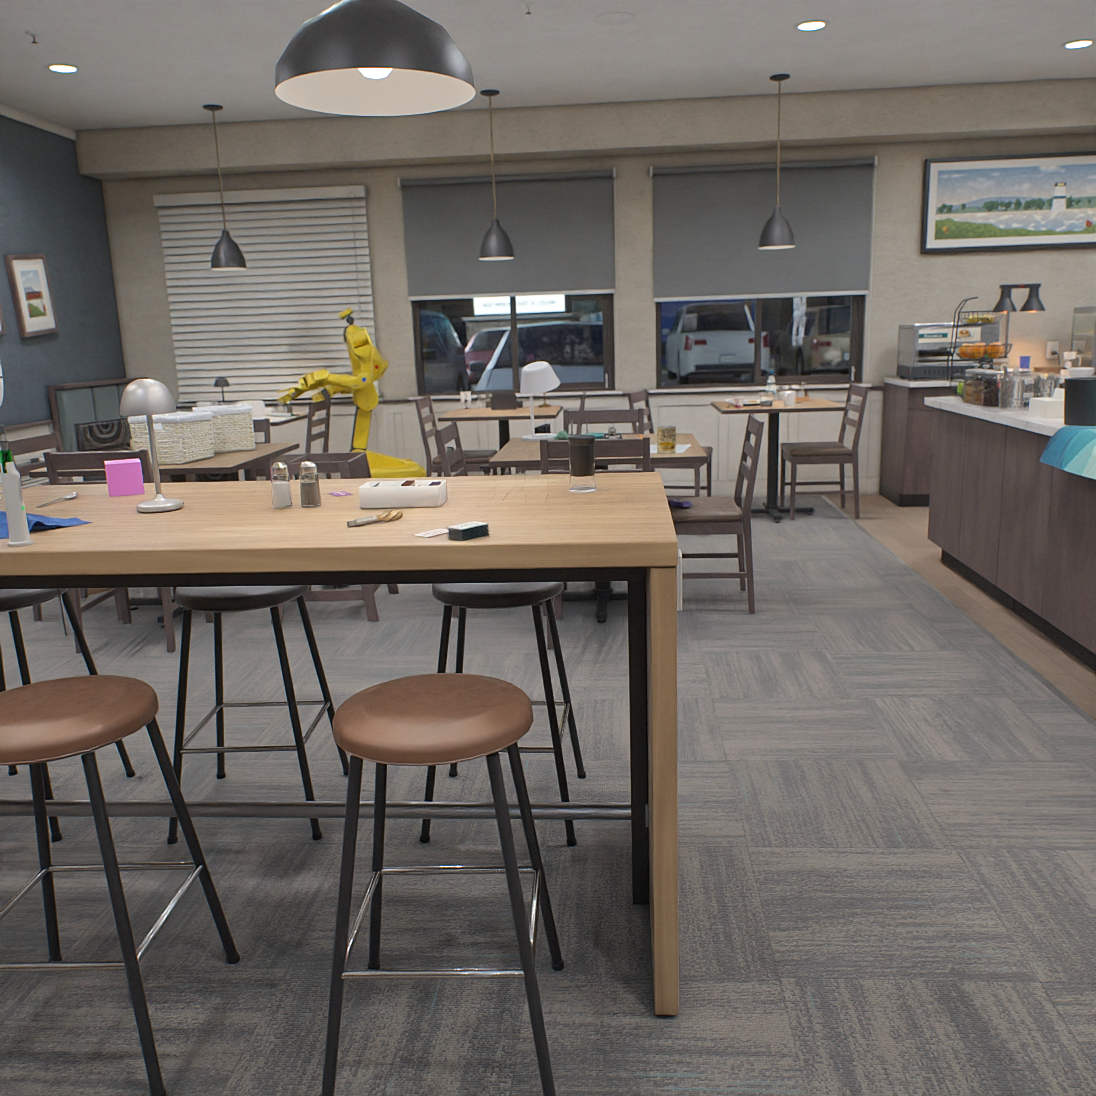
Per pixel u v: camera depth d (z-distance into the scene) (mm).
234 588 2456
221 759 2875
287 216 7081
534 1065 1722
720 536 5994
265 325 7274
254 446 4703
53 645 4247
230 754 3064
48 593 2581
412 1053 1761
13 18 4481
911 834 2452
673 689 1676
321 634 4276
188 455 4287
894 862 2328
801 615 4319
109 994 1949
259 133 6733
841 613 4329
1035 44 5477
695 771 2839
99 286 7125
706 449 6454
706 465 6629
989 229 6778
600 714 3283
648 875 2174
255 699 3527
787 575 5013
